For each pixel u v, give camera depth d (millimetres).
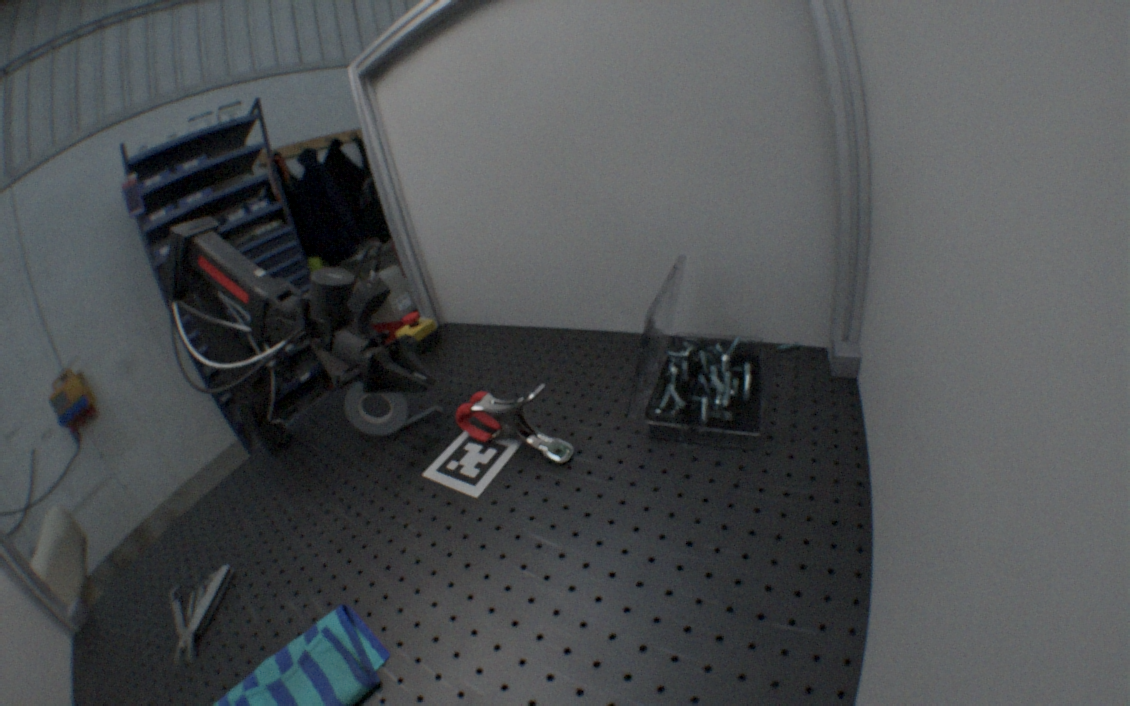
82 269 838
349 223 2292
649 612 241
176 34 868
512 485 397
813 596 207
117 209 980
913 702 69
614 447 417
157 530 1267
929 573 115
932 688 63
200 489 1598
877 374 307
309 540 357
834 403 380
